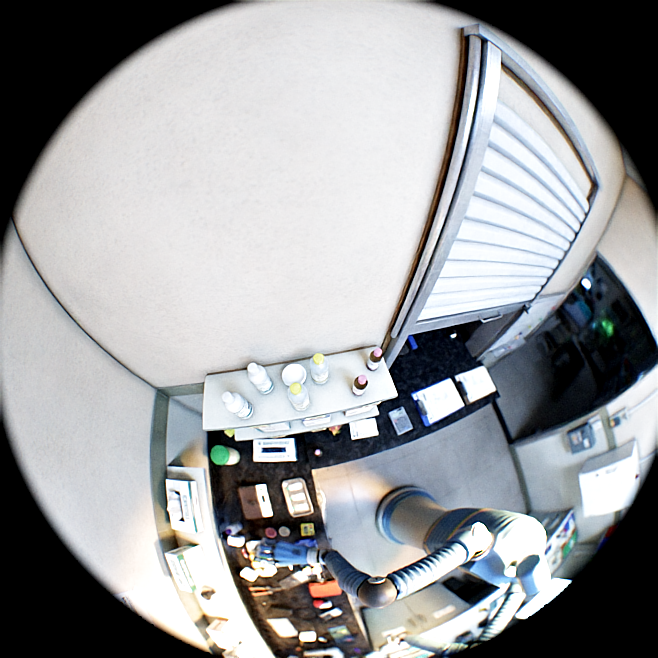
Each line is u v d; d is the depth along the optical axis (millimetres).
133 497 271
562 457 814
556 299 940
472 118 146
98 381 318
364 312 561
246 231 298
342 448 939
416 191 298
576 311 2091
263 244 328
